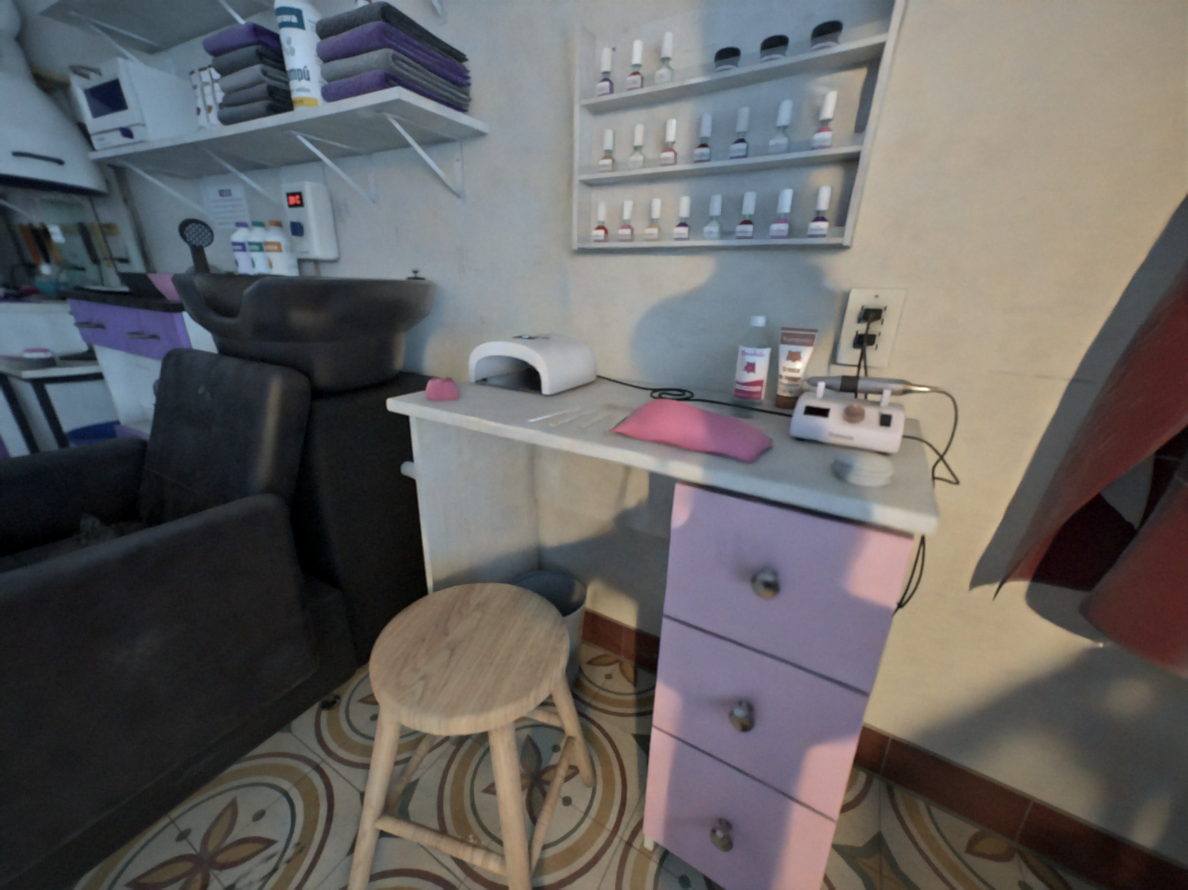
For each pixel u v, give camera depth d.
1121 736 0.785
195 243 1.151
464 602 0.804
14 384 1.965
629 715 1.125
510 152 1.050
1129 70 0.601
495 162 1.076
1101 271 0.651
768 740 0.641
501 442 1.092
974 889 0.839
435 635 0.729
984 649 0.843
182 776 0.861
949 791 0.939
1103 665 0.769
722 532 0.591
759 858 0.708
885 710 0.964
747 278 0.871
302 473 1.043
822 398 0.678
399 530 1.240
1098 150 0.627
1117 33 0.599
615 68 0.881
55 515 1.001
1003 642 0.826
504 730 0.630
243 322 0.917
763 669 0.615
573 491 1.174
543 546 1.338
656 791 0.783
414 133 1.076
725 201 0.847
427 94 0.964
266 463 0.869
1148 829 0.805
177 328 1.239
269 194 1.454
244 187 1.596
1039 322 0.692
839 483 0.521
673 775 0.753
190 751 0.787
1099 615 0.660
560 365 0.880
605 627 1.292
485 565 1.130
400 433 1.183
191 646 0.753
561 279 1.072
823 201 0.744
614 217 0.960
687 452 0.605
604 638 1.306
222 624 0.784
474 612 0.782
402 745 1.041
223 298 1.114
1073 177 0.642
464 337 1.273
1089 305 0.665
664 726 0.733
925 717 0.927
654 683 1.216
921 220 0.725
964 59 0.662
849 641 0.546
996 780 0.895
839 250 0.787
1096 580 0.733
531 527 1.269
